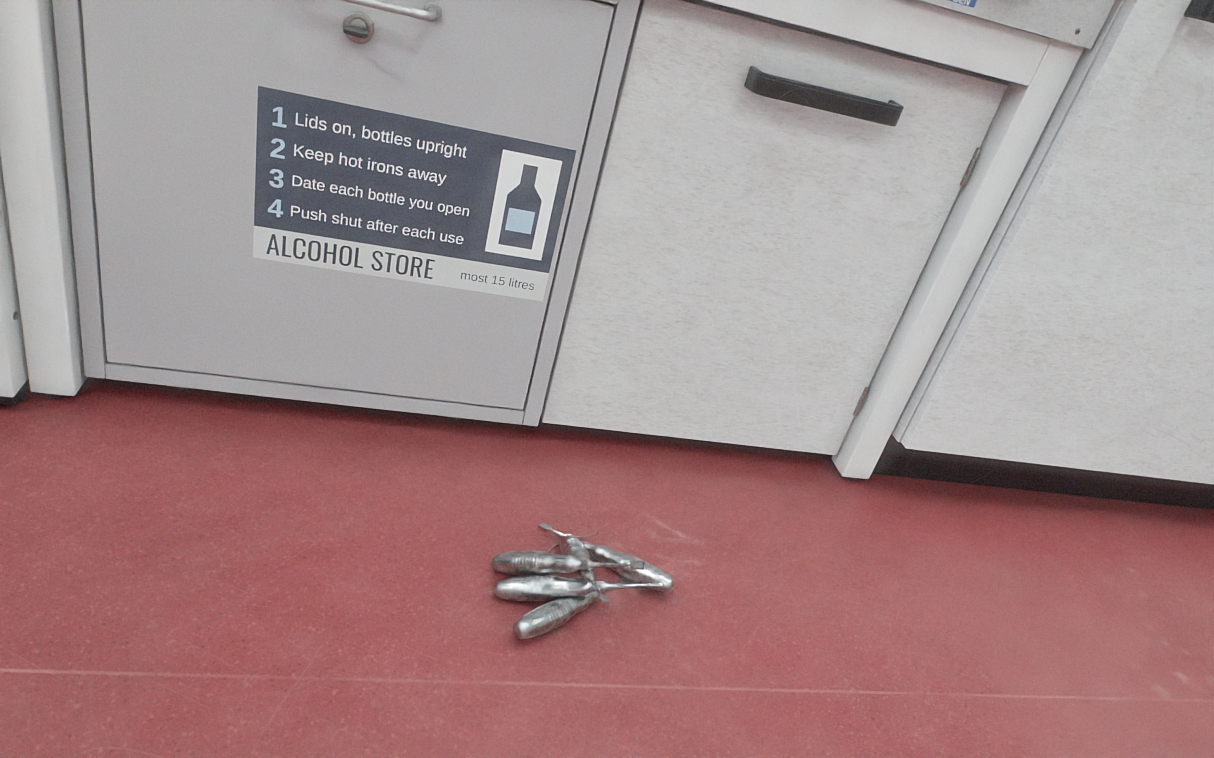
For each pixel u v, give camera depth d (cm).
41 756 68.3
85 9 84.5
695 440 135.1
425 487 108.7
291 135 94.2
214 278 101.6
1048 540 135.8
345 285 104.9
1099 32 101.1
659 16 95.0
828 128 105.5
